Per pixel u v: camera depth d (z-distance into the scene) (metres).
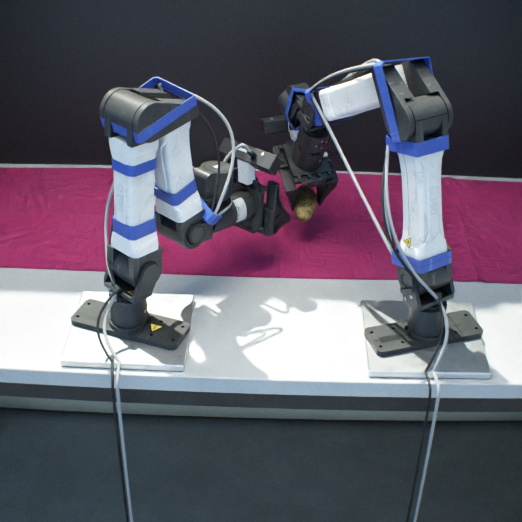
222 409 2.554
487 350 1.543
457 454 2.460
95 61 1.968
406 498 2.322
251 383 1.478
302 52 1.946
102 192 1.990
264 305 1.646
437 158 1.418
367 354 1.513
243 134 2.054
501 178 2.085
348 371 1.493
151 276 1.495
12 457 2.416
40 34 1.936
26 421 2.540
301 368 1.498
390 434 2.529
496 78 1.960
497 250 1.816
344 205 1.958
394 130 1.399
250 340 1.559
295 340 1.561
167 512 2.272
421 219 1.443
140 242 1.463
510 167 2.075
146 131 1.354
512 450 2.470
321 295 1.675
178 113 1.390
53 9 1.905
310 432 2.533
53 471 2.379
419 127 1.377
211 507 2.290
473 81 1.966
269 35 1.928
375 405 1.510
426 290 1.488
